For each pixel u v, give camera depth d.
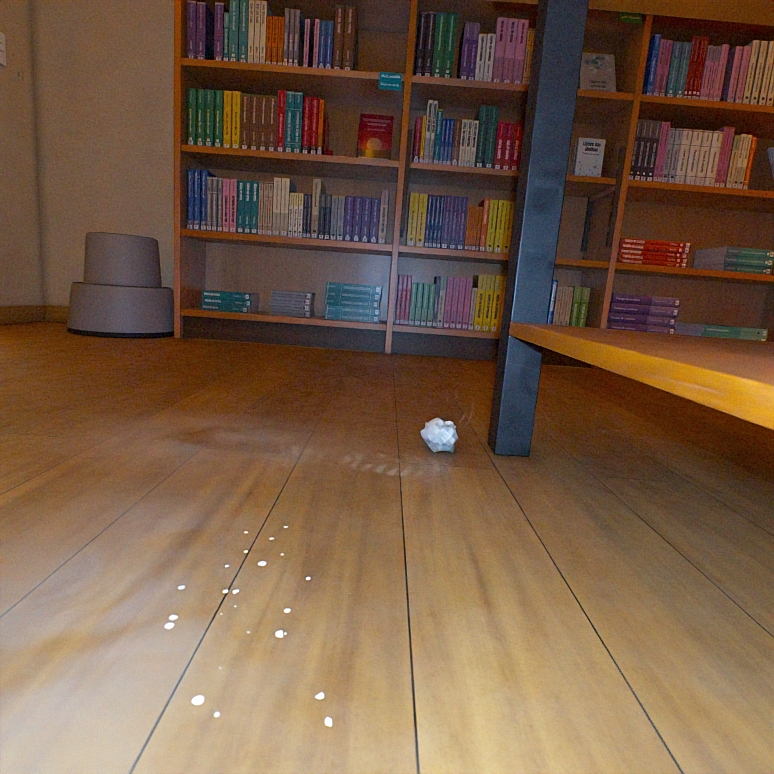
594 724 0.303
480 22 1.968
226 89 2.078
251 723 0.287
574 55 0.709
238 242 2.128
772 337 2.233
